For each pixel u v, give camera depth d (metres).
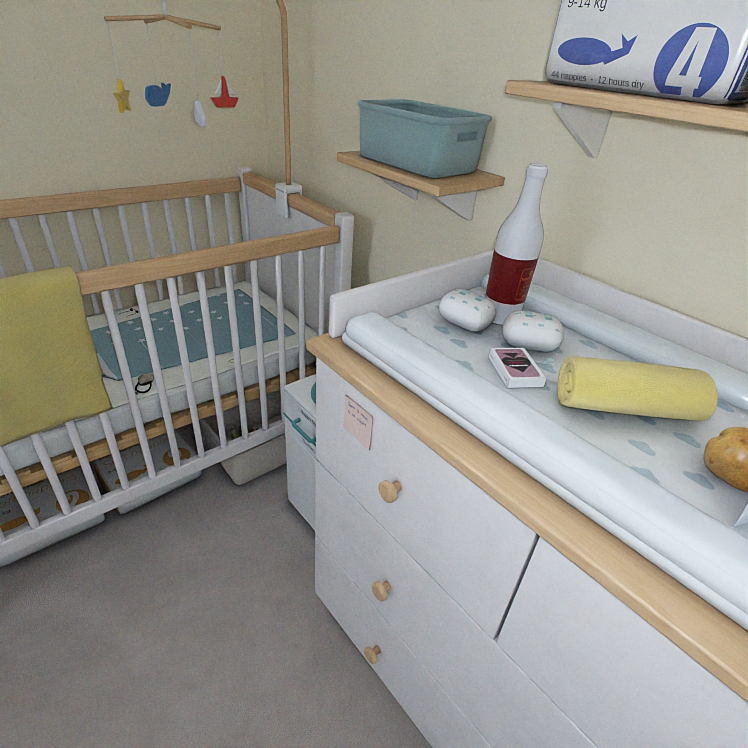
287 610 1.409
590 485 0.585
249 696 1.223
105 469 1.647
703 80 0.665
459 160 1.083
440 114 1.179
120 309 1.744
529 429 0.648
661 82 0.701
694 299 0.915
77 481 1.597
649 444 0.688
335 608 1.275
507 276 0.890
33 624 1.330
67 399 1.156
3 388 1.053
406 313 0.962
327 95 1.520
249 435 1.631
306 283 1.722
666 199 0.898
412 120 1.039
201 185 1.741
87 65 1.427
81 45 1.398
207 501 1.707
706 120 0.639
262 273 1.962
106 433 1.286
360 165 1.178
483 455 0.683
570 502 0.610
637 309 0.959
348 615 1.220
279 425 1.686
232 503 1.707
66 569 1.465
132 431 1.363
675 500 0.562
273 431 1.681
